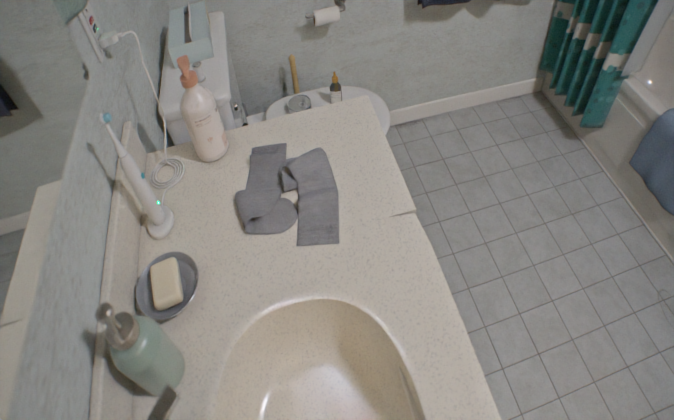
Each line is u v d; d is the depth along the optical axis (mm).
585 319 1446
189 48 1085
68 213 529
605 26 1530
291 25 1599
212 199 779
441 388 553
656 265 1545
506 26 1864
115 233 634
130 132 785
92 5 727
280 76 1749
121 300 604
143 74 990
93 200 612
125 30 900
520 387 1330
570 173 1856
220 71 1082
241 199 752
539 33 1939
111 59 787
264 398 680
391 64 1858
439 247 1677
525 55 2018
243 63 1656
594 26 1602
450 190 1843
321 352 716
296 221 736
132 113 865
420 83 1978
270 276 675
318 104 1513
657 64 2023
